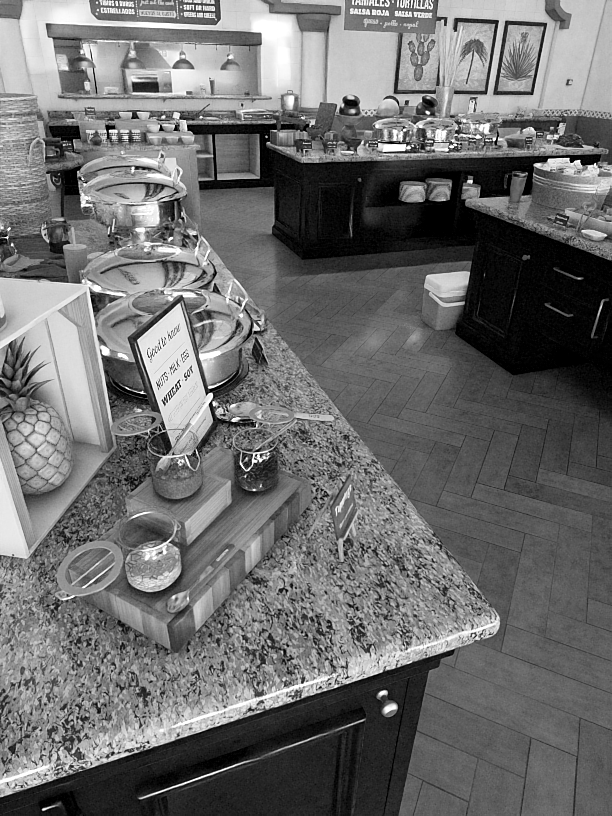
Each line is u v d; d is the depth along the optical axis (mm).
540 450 2912
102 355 1377
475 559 2260
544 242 3177
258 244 6018
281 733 964
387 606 909
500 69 9690
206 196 8030
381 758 1132
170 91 10700
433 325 4200
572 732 1682
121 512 1081
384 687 1004
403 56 9075
